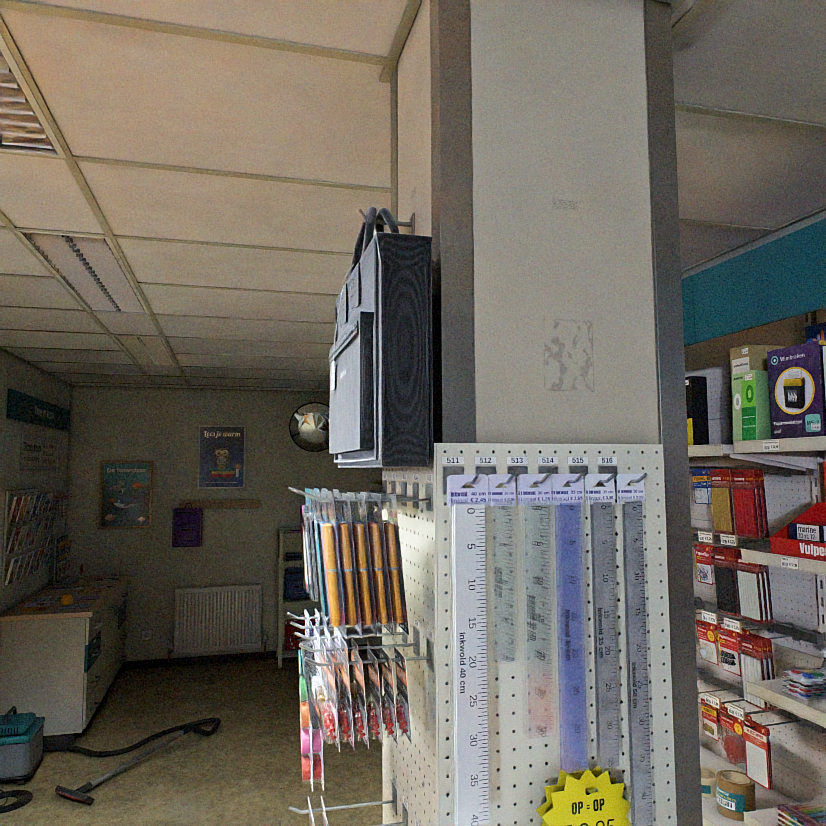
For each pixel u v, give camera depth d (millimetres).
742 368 2023
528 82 1079
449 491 897
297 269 2708
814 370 1724
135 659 6290
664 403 1090
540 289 1053
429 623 974
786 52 1307
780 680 1899
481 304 1026
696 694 1061
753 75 1383
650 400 1087
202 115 1530
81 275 2779
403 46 1281
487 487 912
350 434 1066
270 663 6424
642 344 1092
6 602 4642
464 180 1033
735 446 1934
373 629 945
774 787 2162
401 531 1144
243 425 6703
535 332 1045
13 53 1291
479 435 1007
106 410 6405
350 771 4118
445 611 969
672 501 1079
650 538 1043
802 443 1706
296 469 6814
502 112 1062
